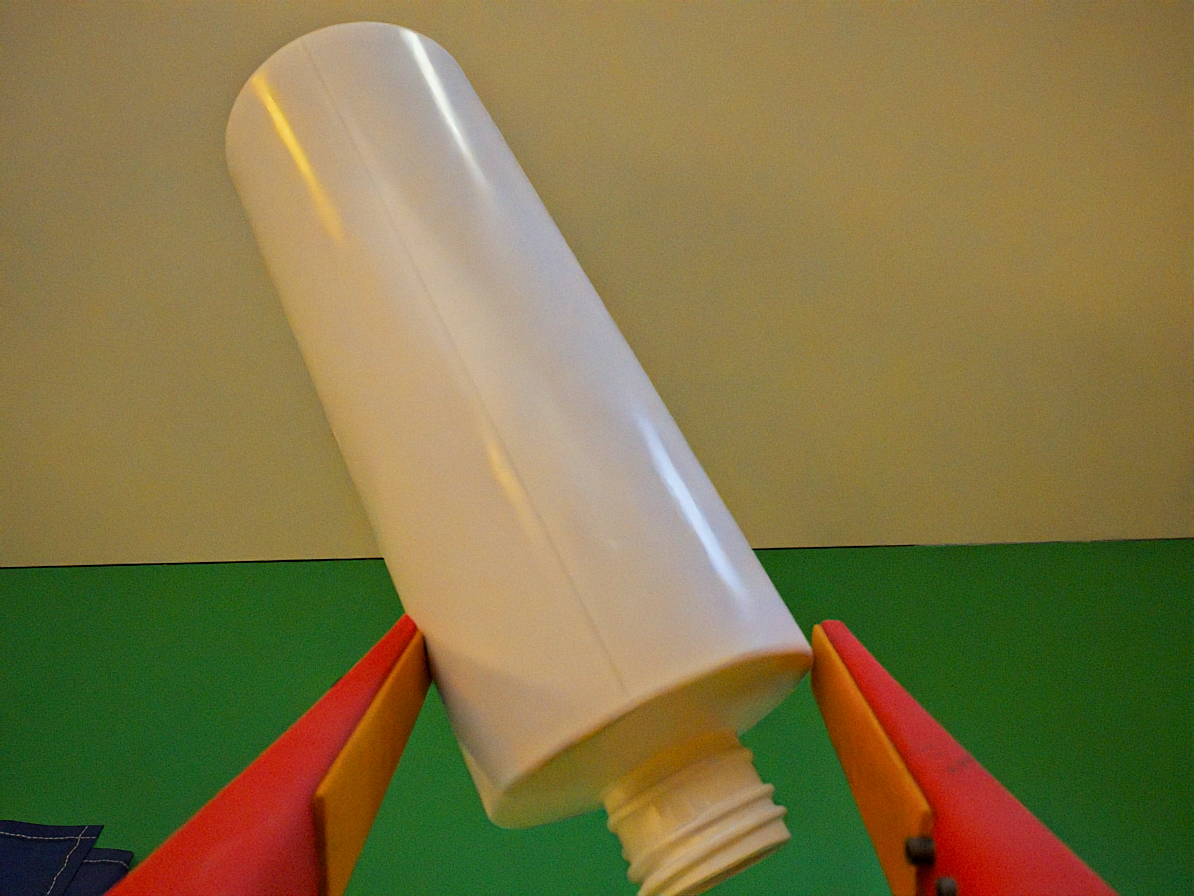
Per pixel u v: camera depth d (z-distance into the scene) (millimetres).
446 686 144
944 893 89
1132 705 612
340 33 187
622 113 613
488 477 142
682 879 131
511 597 135
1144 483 744
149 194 631
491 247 163
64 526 745
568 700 127
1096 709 610
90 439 711
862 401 708
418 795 561
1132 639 666
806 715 610
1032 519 757
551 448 143
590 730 126
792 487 740
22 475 724
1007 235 653
